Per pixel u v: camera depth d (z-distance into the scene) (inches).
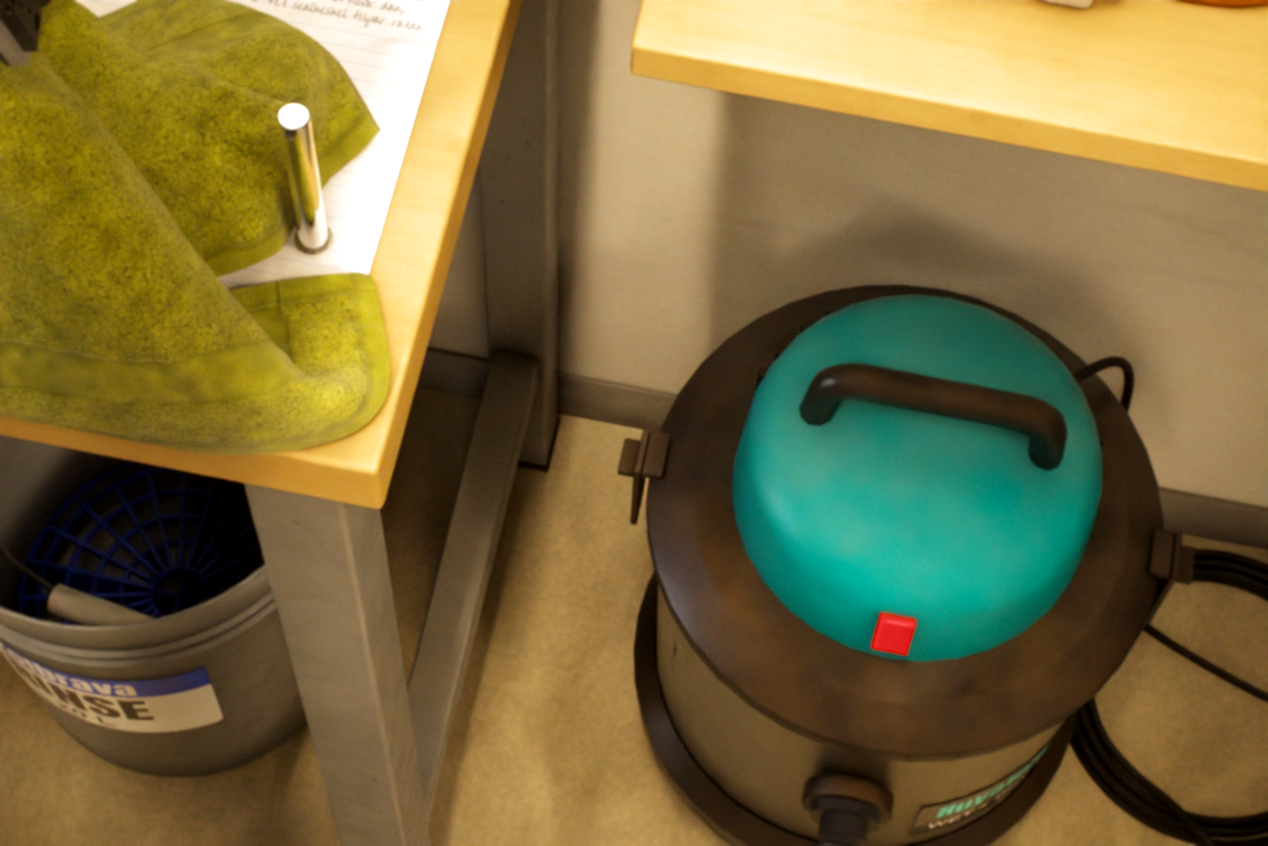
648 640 67.78
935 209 61.43
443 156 38.03
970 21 35.71
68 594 64.19
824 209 62.49
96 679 60.82
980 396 53.26
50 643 58.52
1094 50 35.53
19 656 61.34
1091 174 58.66
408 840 57.56
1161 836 69.87
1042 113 34.96
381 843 57.36
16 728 70.32
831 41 35.45
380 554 44.73
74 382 34.02
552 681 71.57
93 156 32.75
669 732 66.45
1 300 33.64
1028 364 56.32
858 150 59.78
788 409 55.62
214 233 35.89
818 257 64.66
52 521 70.68
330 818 69.35
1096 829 69.91
